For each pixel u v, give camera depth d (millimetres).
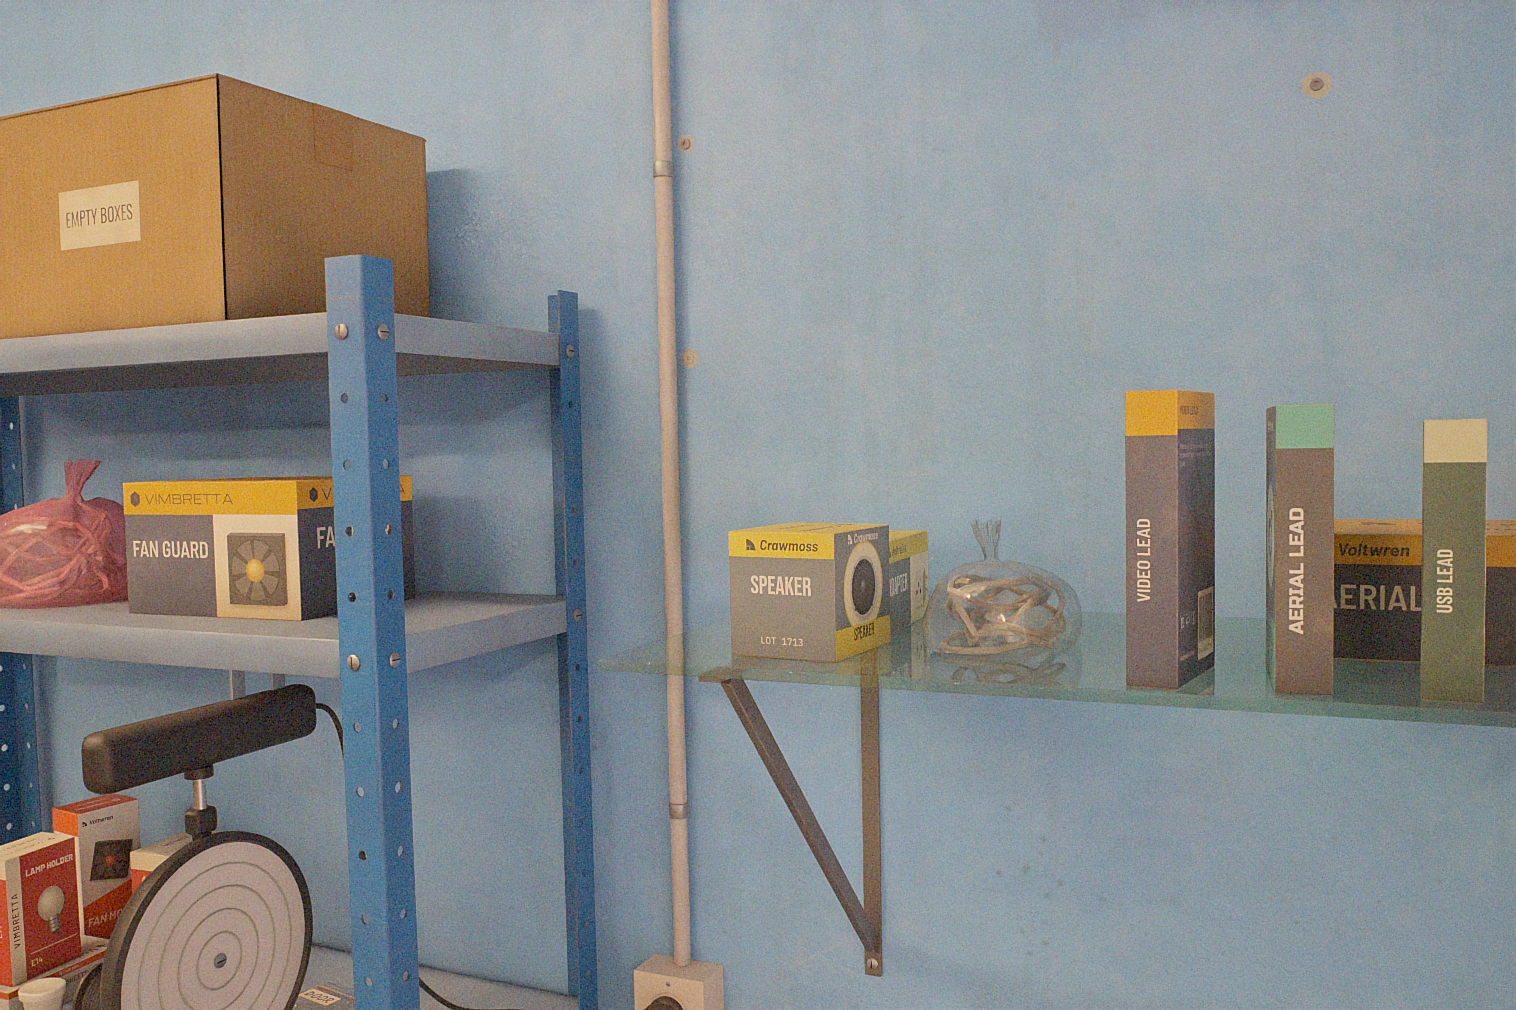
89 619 1124
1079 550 1055
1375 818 973
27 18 1540
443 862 1348
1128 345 1029
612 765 1254
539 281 1256
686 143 1181
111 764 910
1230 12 982
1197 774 1026
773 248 1152
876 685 1130
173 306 1052
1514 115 908
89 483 1540
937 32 1078
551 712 1280
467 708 1323
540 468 1268
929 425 1101
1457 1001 956
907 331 1104
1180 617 723
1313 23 958
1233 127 986
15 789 1586
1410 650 790
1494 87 912
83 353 1075
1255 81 978
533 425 1269
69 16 1510
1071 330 1047
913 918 1133
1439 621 672
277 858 1057
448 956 1353
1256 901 1012
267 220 1066
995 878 1100
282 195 1082
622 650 1241
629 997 1262
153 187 1055
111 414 1517
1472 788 944
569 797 1251
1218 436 1004
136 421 1500
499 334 1103
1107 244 1031
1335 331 965
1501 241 916
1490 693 936
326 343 964
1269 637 747
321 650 983
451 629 1045
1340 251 960
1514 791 933
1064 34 1034
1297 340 977
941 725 1112
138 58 1466
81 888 1347
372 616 958
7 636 1137
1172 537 717
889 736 1133
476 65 1272
